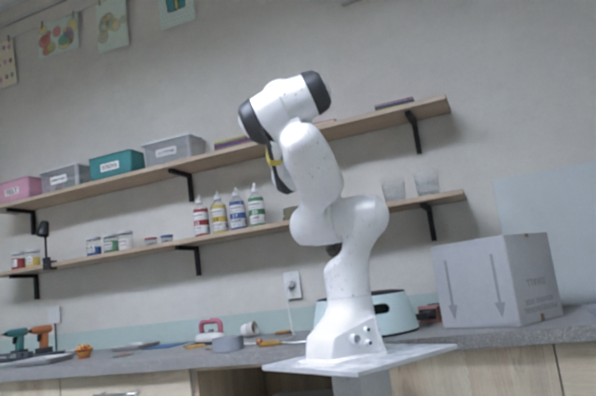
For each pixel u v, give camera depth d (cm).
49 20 305.2
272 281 233.2
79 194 268.8
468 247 156.7
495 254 149.8
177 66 265.6
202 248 249.1
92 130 283.8
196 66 261.0
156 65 270.9
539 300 152.5
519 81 200.9
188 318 248.4
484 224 200.8
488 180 201.8
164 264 256.8
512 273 146.7
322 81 113.7
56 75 298.6
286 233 232.8
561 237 189.0
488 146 203.0
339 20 232.9
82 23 294.6
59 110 294.9
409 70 218.2
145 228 263.4
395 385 152.9
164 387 183.8
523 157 197.7
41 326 259.5
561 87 194.9
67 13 300.0
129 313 262.1
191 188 252.3
